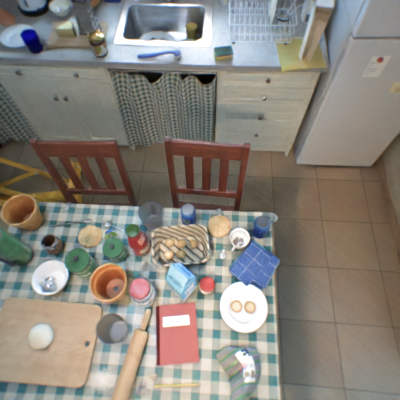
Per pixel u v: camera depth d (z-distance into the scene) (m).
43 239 1.360
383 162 2.392
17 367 1.214
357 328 1.959
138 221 1.488
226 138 2.360
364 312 1.998
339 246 2.191
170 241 1.404
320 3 1.492
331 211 2.310
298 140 2.409
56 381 1.190
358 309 2.006
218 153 1.446
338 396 1.806
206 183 1.650
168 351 1.229
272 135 2.292
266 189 2.403
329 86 1.795
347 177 2.433
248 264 1.352
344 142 2.186
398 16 1.426
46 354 1.230
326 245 2.196
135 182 2.456
